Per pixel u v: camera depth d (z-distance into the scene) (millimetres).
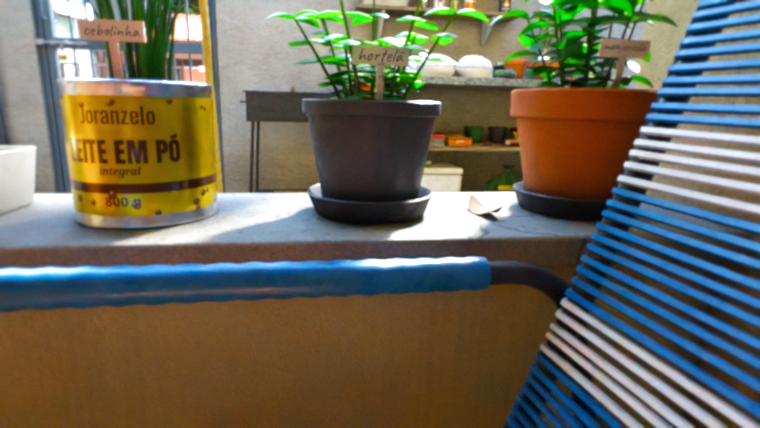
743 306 453
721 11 299
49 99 2561
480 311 450
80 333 397
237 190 2794
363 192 430
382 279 319
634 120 432
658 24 561
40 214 439
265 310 417
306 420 448
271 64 2663
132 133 379
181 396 424
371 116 402
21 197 456
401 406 461
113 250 355
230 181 2776
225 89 2657
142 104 378
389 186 431
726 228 452
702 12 312
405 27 2727
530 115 465
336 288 312
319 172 457
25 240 359
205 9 1572
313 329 428
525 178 514
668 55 546
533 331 464
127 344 405
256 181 2723
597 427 287
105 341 402
